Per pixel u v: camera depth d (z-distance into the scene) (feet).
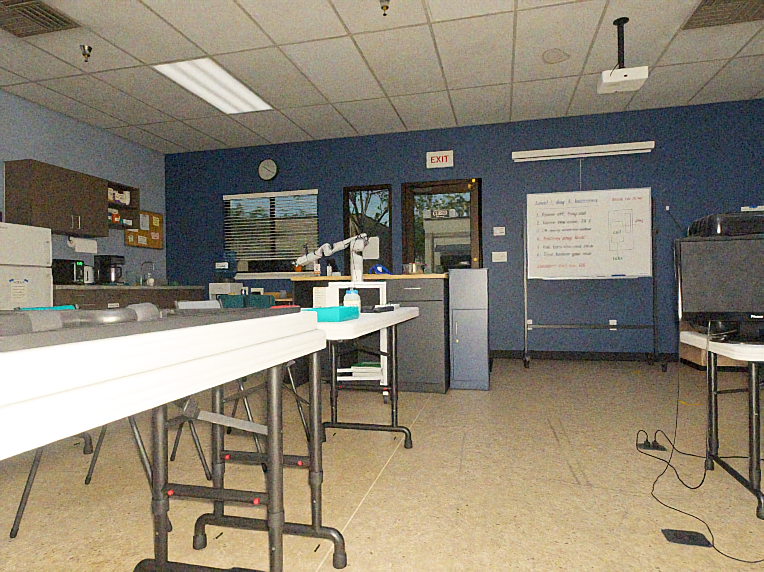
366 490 6.521
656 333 15.703
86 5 10.593
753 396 5.742
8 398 1.394
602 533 5.309
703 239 5.969
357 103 16.387
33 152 15.878
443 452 7.987
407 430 8.227
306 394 12.537
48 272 14.161
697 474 6.924
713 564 4.695
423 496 6.310
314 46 12.489
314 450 4.762
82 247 16.796
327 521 5.664
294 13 10.999
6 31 11.569
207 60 13.173
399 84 14.908
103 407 1.722
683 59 13.494
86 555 4.999
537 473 7.038
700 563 4.714
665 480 6.727
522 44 12.541
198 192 21.673
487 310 12.733
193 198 21.736
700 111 16.803
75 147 17.452
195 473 7.207
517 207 18.307
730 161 16.584
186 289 20.411
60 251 16.804
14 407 1.418
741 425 9.295
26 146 15.646
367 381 12.977
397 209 19.443
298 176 20.490
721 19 11.508
